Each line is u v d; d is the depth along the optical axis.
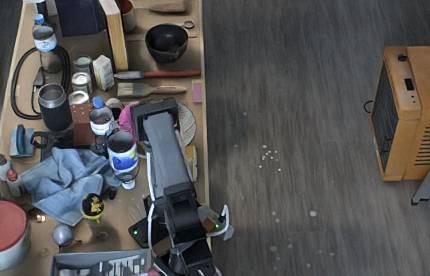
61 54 2.265
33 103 2.137
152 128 1.509
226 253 2.755
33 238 1.851
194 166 1.914
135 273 1.732
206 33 3.512
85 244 1.841
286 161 3.031
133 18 2.304
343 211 2.879
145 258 1.738
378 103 2.988
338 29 3.538
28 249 1.817
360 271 2.713
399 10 3.629
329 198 2.917
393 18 3.591
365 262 2.737
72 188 1.920
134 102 2.123
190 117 2.009
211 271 1.472
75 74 2.140
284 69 3.365
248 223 2.840
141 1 2.425
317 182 2.966
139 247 1.837
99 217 1.858
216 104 3.226
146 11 2.394
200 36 2.323
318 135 3.121
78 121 2.078
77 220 1.878
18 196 1.922
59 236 1.778
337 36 3.507
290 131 3.133
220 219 1.563
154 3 2.419
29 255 1.820
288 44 3.469
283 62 3.394
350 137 3.115
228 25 3.548
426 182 2.757
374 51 3.445
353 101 3.245
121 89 2.157
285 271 2.710
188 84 2.191
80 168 1.971
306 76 3.339
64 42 2.299
